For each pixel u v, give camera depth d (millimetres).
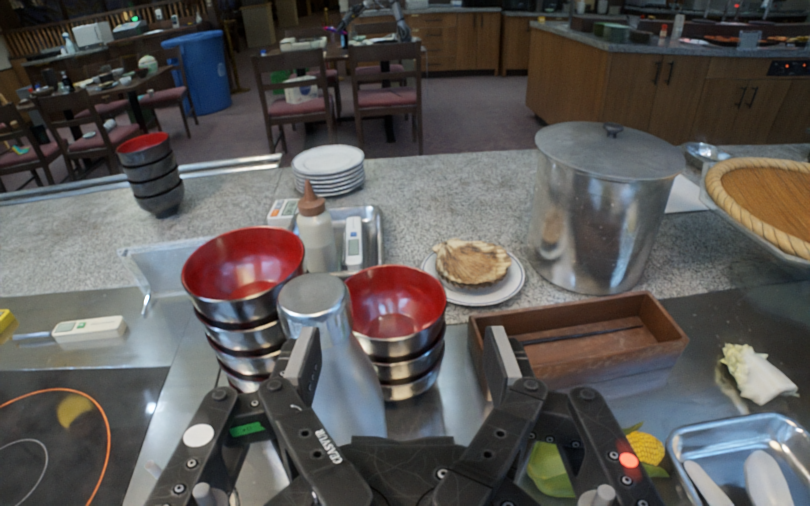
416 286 476
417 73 2561
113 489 395
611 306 543
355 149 957
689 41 2413
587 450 117
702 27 2626
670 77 2322
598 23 2509
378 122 3725
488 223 790
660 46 2222
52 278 725
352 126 3676
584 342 531
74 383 515
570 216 559
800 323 525
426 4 4514
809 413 413
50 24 4609
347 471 101
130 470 414
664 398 454
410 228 790
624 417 441
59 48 4776
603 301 535
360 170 904
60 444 437
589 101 2540
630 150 522
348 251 702
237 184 999
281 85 2531
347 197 904
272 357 375
